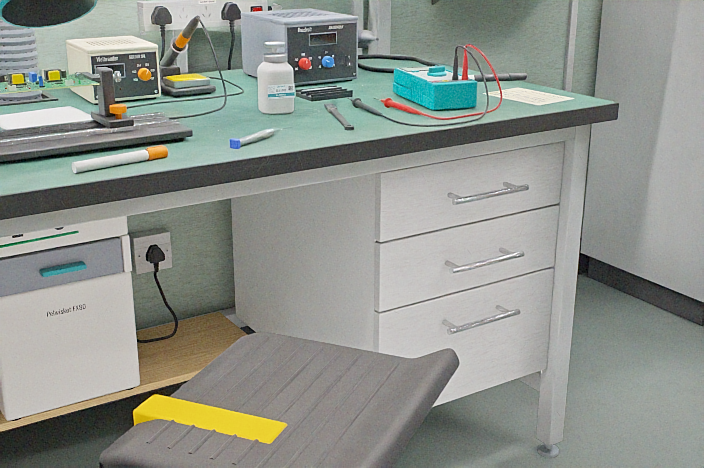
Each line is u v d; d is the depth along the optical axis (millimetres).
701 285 2562
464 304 1748
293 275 1899
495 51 2539
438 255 1678
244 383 1207
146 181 1263
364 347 1709
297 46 1826
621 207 2754
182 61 2009
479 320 1725
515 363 1872
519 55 2590
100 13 1936
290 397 1173
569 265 1844
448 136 1526
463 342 1775
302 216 1821
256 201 1983
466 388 1816
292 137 1458
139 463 1048
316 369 1244
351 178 1642
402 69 1761
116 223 1732
